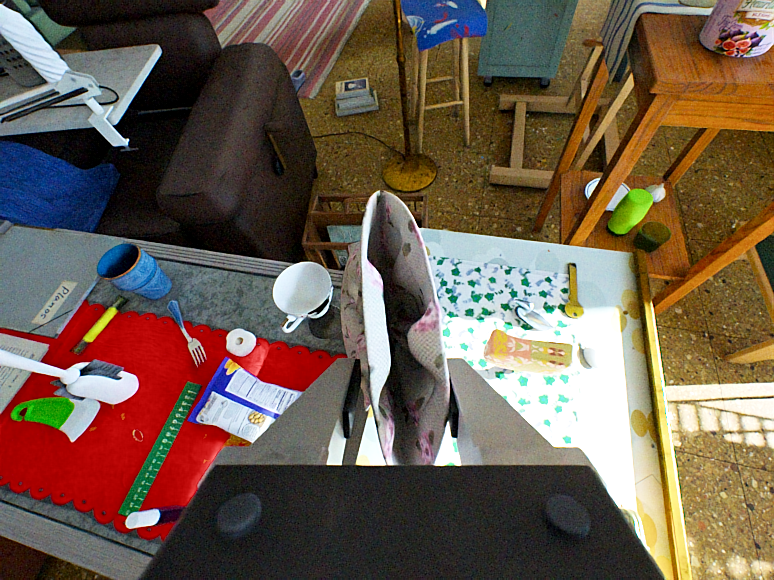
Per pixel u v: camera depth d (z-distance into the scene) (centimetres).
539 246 56.3
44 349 65.4
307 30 245.9
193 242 103.2
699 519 90.5
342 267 134.0
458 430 10.2
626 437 41.6
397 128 182.5
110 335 66.1
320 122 191.6
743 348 110.6
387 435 10.8
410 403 13.0
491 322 50.4
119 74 96.9
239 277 70.1
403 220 12.0
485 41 169.8
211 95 97.3
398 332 15.1
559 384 45.2
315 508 5.1
